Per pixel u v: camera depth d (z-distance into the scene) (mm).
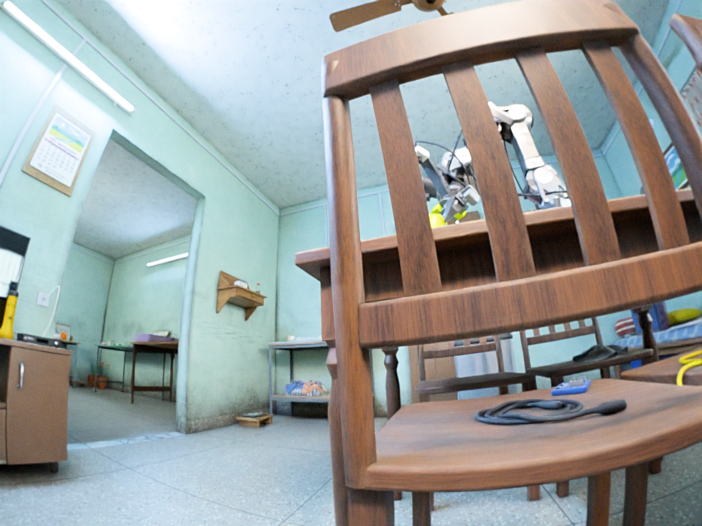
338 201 271
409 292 243
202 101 2216
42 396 809
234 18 1568
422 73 262
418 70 259
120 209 3669
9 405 667
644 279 158
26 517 422
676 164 1488
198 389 2148
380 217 3447
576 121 197
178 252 4589
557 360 2311
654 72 158
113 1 1231
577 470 150
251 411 2723
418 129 2679
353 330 249
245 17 1574
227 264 2793
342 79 284
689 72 1030
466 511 739
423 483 195
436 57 246
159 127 2075
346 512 435
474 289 218
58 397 876
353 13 1366
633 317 1771
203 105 2259
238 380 2651
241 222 3117
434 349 1325
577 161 195
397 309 238
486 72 1992
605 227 182
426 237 242
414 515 470
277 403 3193
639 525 281
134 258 5083
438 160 3127
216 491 976
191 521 708
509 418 290
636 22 1190
